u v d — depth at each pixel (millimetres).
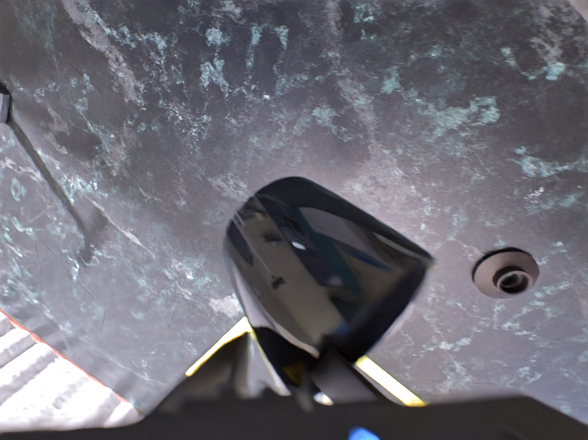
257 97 312
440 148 290
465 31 247
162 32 307
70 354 656
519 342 362
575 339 342
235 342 95
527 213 296
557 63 240
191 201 392
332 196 109
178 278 461
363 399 71
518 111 261
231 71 307
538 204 290
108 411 657
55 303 581
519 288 312
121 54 328
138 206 418
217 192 376
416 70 267
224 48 299
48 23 333
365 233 85
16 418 549
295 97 303
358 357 121
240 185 363
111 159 394
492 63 251
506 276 330
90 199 435
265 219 103
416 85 272
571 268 308
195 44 305
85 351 633
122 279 496
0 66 374
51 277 546
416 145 295
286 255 88
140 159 383
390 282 69
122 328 559
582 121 253
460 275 343
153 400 651
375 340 122
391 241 82
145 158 380
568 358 355
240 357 79
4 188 473
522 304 339
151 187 398
